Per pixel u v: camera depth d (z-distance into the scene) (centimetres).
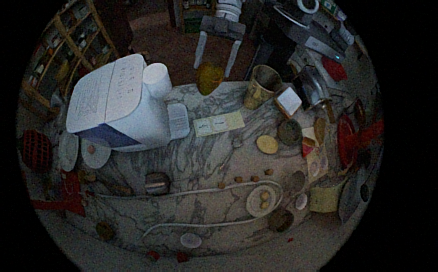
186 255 29.5
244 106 48.2
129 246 31.6
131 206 37.5
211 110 47.6
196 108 47.8
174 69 160.4
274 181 40.1
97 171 40.6
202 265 26.3
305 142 39.7
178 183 40.5
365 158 26.1
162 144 40.9
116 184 38.2
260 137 43.4
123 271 15.9
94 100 19.9
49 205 16.1
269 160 42.4
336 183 25.1
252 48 175.9
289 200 37.5
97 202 36.6
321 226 22.8
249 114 47.2
